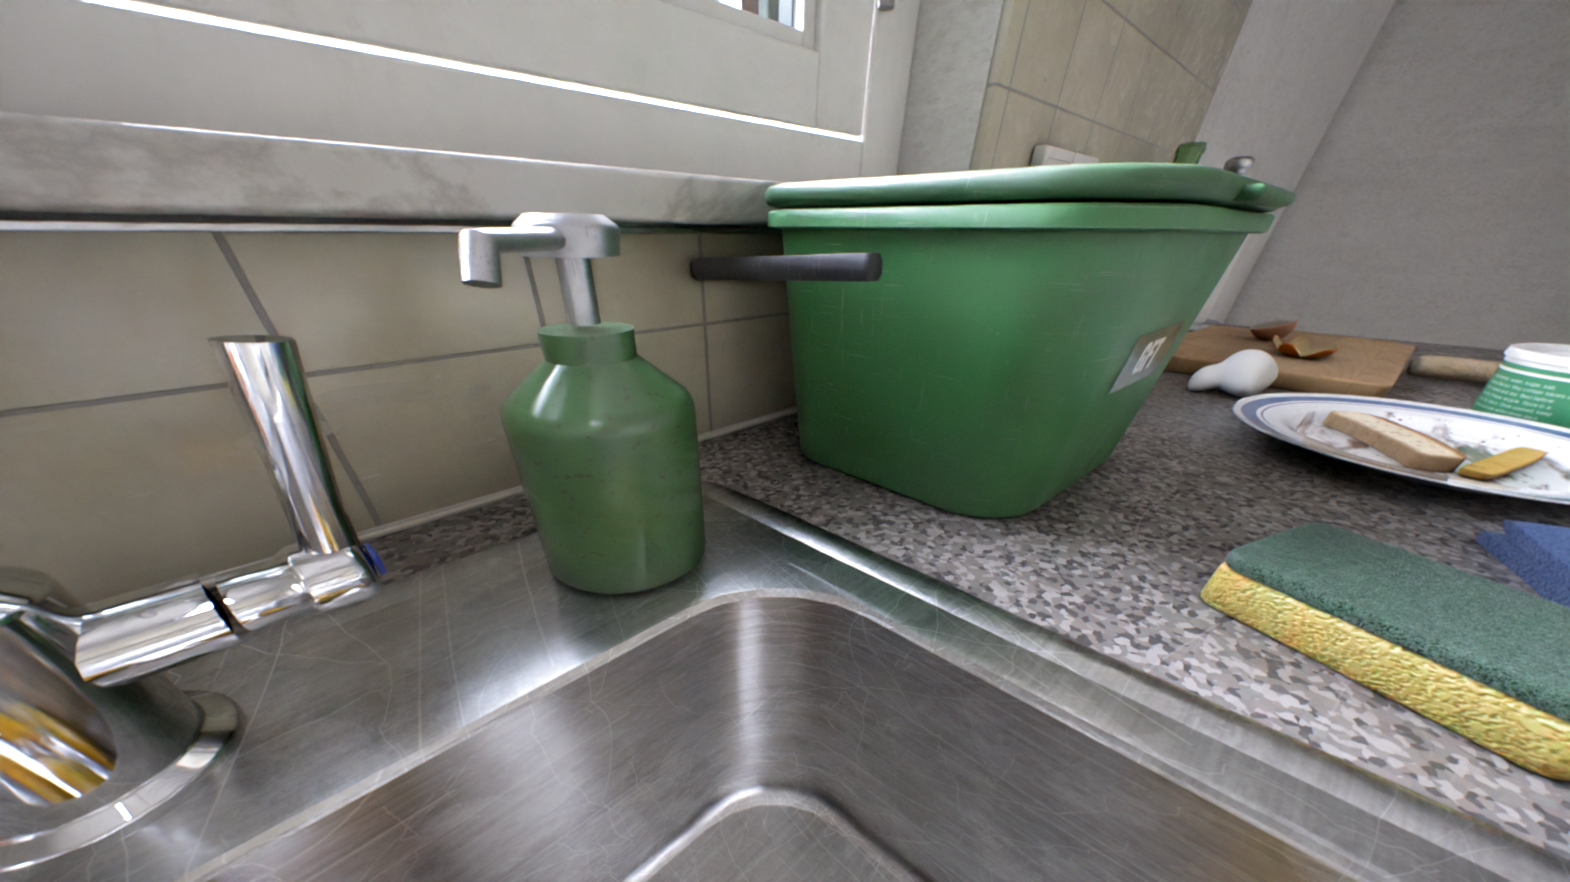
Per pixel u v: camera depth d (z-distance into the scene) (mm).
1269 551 202
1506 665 149
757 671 239
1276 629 192
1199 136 843
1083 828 171
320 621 195
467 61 261
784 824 268
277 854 130
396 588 213
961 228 197
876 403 276
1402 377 561
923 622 199
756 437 380
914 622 199
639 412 171
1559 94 1349
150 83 201
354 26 230
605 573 202
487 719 160
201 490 205
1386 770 148
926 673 195
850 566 232
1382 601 175
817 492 301
